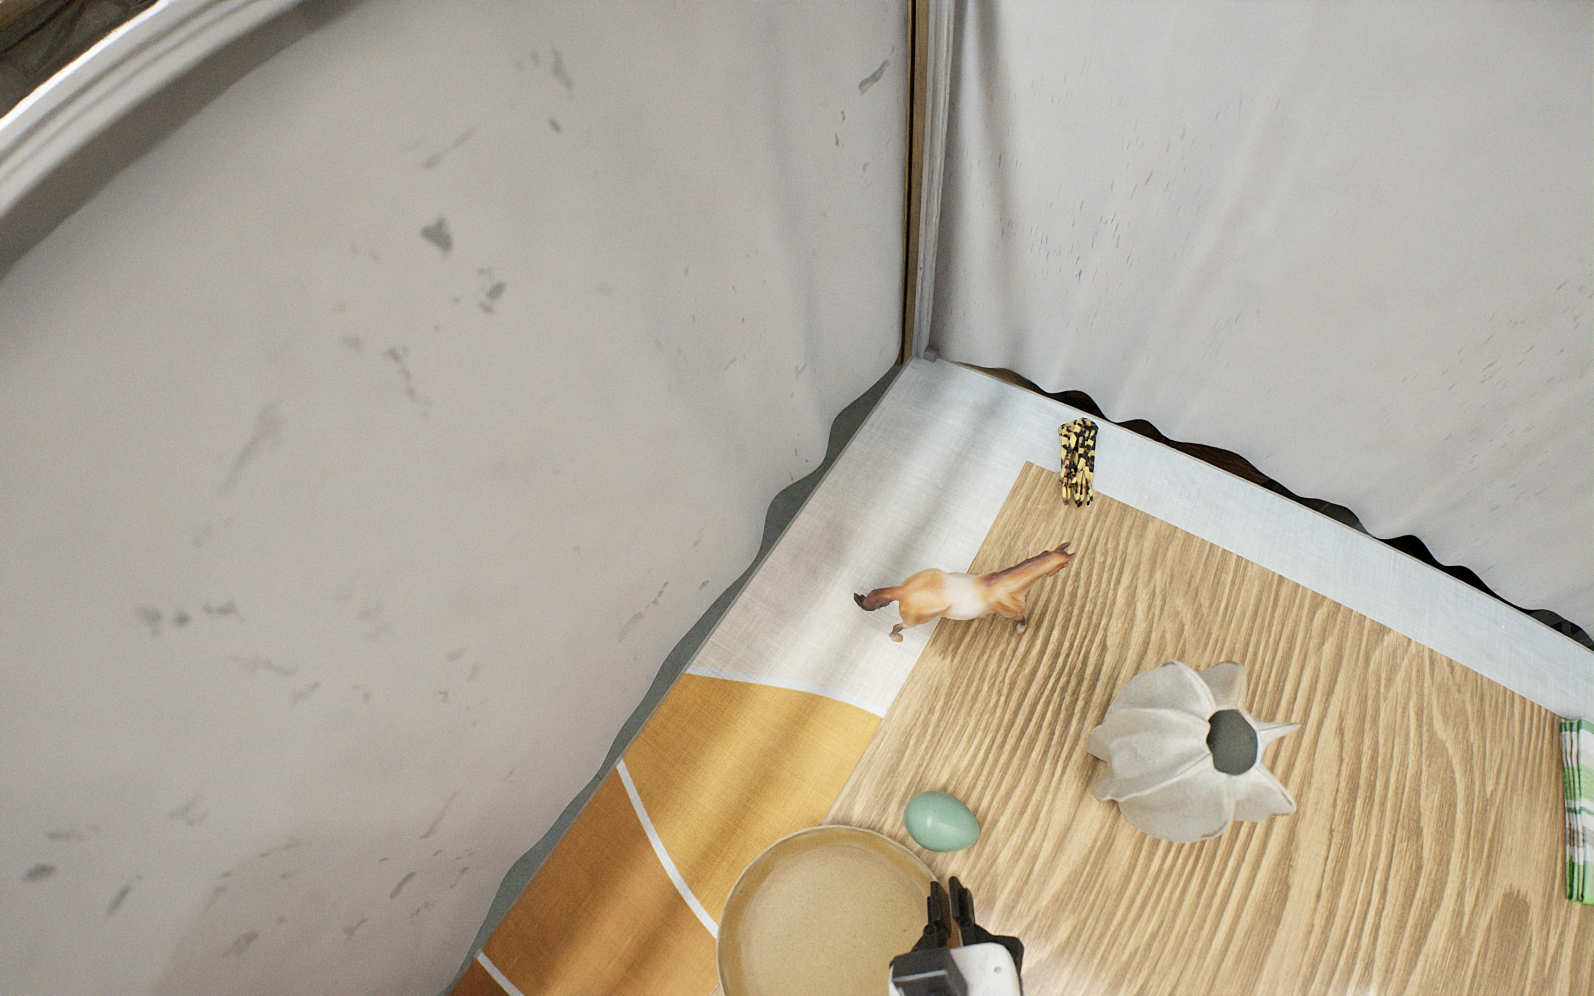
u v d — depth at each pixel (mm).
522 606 437
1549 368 392
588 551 481
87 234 143
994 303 767
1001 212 651
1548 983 359
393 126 209
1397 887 453
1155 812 468
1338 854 483
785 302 550
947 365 885
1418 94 331
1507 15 251
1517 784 469
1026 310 762
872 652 672
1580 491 436
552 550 445
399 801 382
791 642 691
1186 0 385
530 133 263
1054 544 709
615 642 582
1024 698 620
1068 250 650
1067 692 616
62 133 103
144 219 158
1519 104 288
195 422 201
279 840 300
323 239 214
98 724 190
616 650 588
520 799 527
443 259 260
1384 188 401
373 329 253
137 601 196
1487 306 398
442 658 380
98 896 209
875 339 802
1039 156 576
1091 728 593
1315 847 491
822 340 701
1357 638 589
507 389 332
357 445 275
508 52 233
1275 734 393
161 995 247
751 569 1576
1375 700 551
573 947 542
